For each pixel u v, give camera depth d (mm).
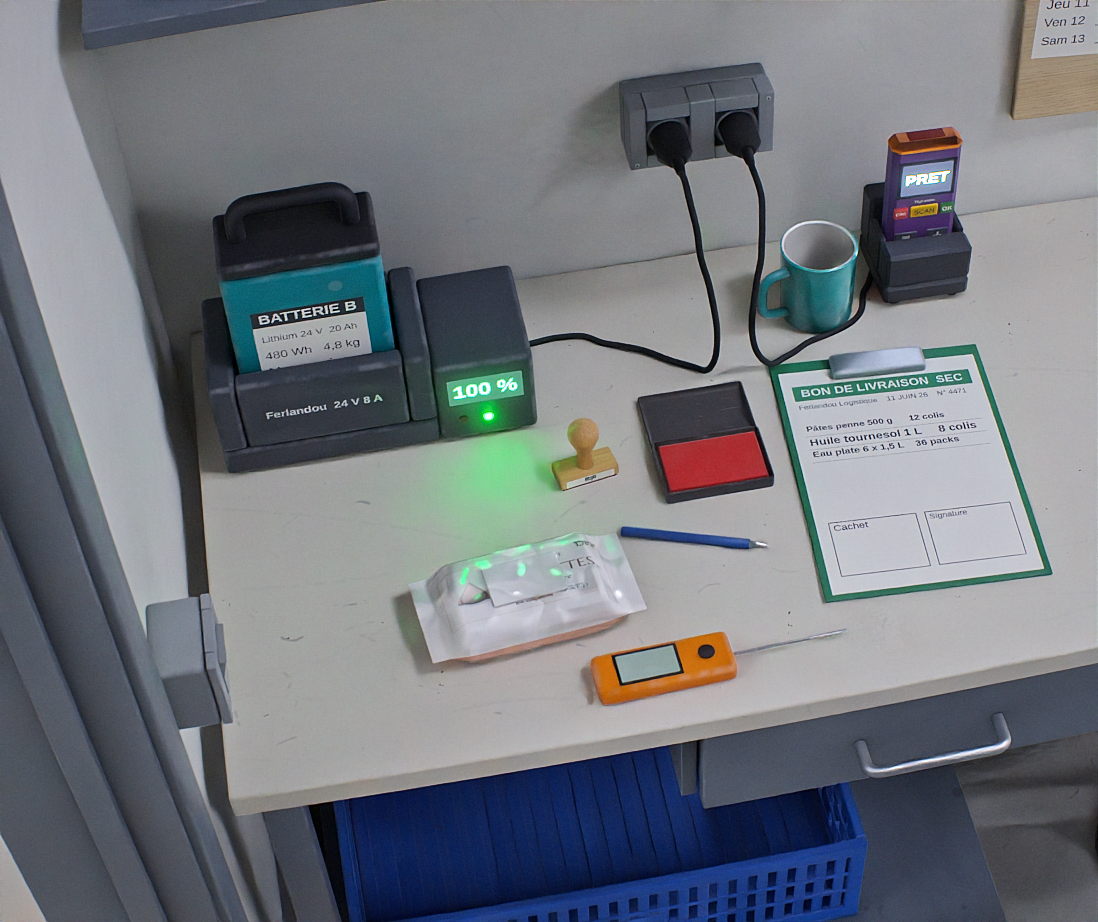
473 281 2097
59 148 1574
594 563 1923
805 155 2201
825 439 2071
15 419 1273
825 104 2152
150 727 1547
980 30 2110
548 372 2158
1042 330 2169
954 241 2160
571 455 2078
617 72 2073
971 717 1948
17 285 1216
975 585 1941
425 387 2028
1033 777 2856
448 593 1910
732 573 1966
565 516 2024
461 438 2100
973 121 2204
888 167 2115
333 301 1957
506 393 2054
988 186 2281
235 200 1902
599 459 2050
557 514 2026
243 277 1915
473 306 2072
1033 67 2139
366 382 2008
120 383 1749
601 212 2212
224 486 2071
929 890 2475
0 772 1549
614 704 1869
